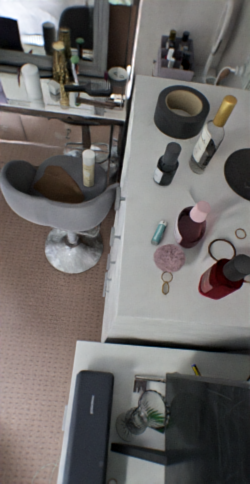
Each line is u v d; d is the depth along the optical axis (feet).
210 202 1.830
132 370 2.409
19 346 5.276
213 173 1.932
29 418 4.823
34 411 4.872
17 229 6.249
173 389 1.964
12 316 5.485
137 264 1.607
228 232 1.749
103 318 5.296
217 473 1.191
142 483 2.096
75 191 4.258
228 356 2.528
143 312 1.498
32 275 5.855
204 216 1.479
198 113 1.934
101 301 5.765
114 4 4.169
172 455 1.821
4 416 4.802
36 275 5.863
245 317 1.537
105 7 3.761
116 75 4.639
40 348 5.295
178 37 4.273
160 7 4.020
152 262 1.620
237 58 3.895
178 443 1.731
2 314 5.483
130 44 4.696
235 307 1.555
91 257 6.062
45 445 4.688
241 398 1.068
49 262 6.004
